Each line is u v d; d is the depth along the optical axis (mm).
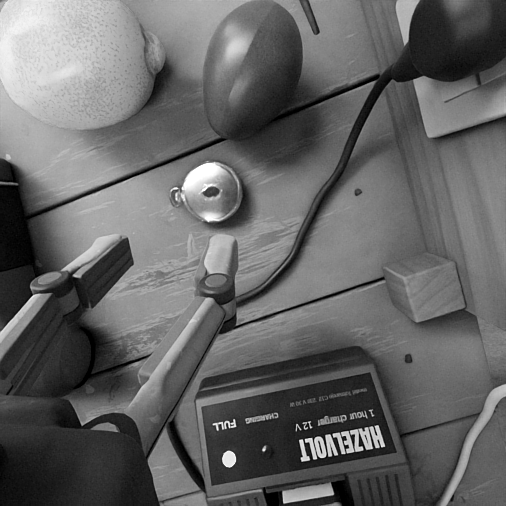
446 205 184
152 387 61
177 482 279
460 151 157
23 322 79
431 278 197
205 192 215
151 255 238
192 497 282
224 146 220
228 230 232
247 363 253
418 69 120
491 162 140
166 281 242
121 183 228
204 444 212
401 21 157
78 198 241
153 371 63
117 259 124
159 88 214
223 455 207
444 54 104
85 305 107
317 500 190
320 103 212
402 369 249
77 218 234
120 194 230
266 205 227
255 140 218
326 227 229
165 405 61
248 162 221
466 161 155
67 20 145
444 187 180
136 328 251
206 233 233
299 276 237
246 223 230
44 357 83
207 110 180
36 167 228
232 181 212
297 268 236
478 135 142
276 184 224
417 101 177
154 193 228
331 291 238
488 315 182
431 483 269
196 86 213
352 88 216
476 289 184
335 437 200
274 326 246
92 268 107
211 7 203
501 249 153
